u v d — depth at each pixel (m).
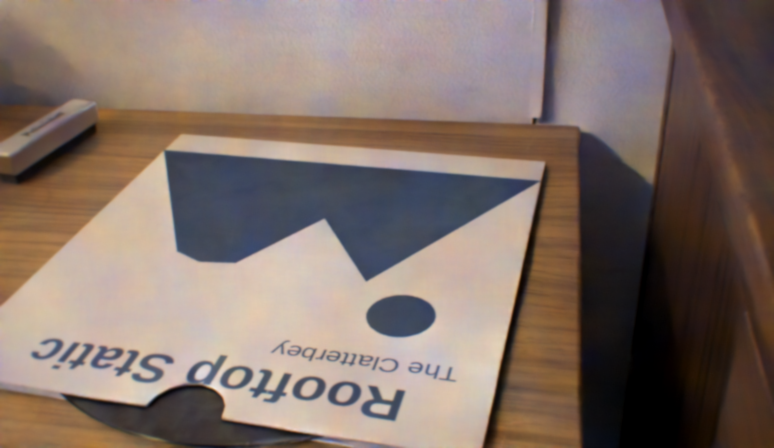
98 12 0.793
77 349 0.500
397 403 0.449
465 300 0.523
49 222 0.640
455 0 0.724
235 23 0.773
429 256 0.566
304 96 0.797
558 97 0.750
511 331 0.505
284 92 0.799
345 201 0.634
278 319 0.515
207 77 0.806
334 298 0.531
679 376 0.566
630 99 0.739
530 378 0.469
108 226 0.619
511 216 0.604
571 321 0.510
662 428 0.627
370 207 0.624
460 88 0.763
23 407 0.469
